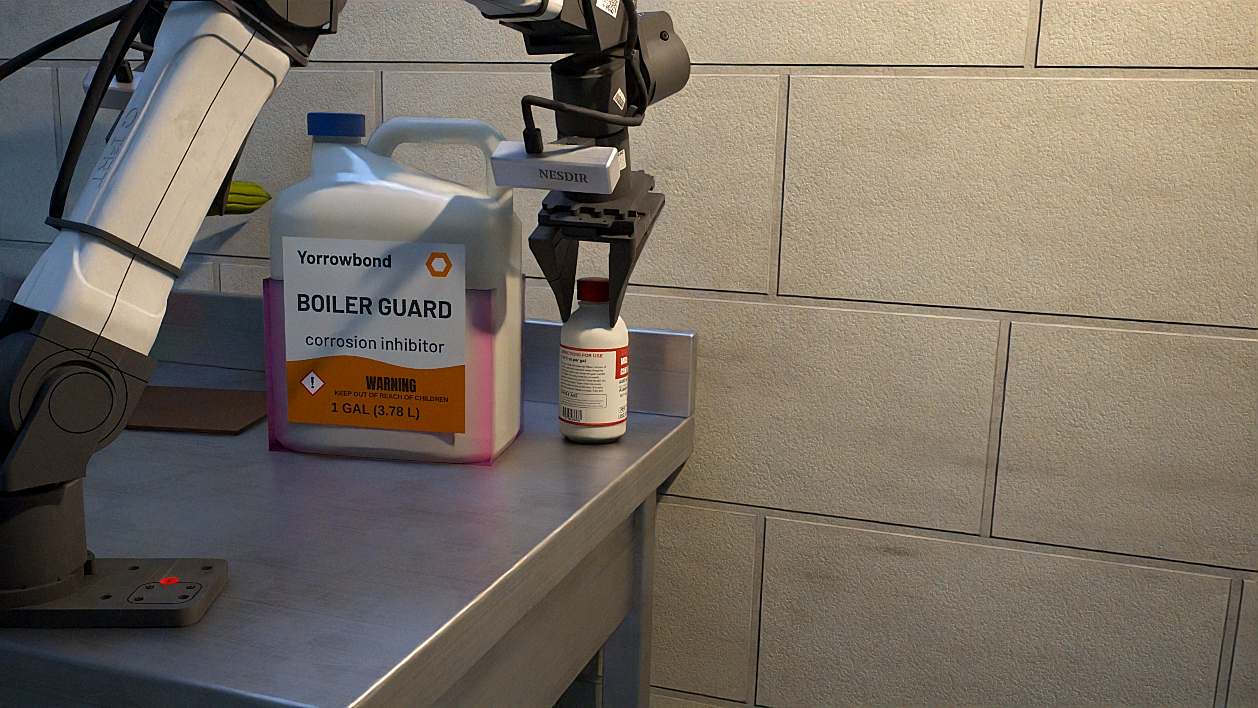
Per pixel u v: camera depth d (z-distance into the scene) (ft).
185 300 3.901
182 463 2.787
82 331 1.861
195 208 2.008
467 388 2.785
